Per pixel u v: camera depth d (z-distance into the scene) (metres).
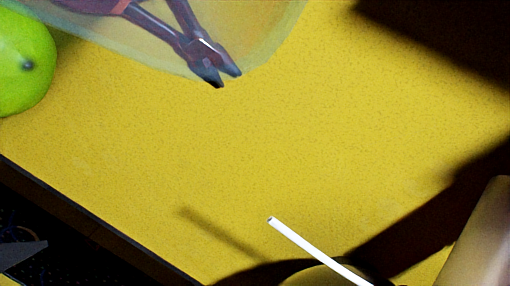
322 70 0.371
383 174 0.406
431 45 0.349
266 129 0.402
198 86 0.393
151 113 0.412
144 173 0.443
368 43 0.355
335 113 0.386
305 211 0.436
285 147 0.408
